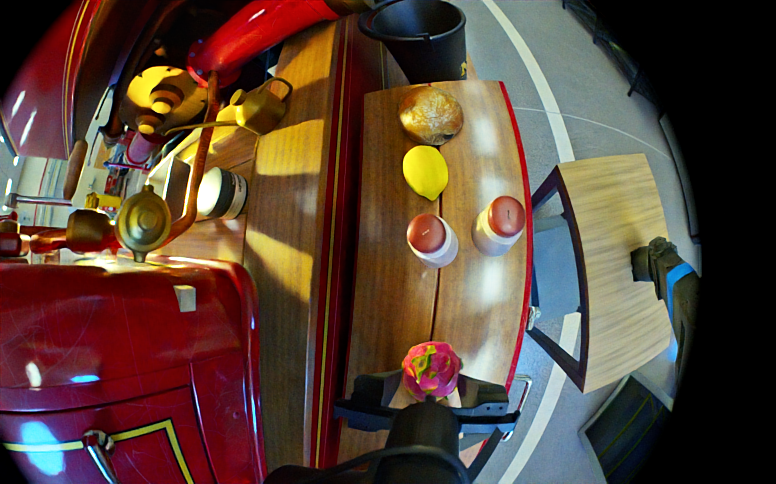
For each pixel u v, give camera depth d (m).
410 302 0.316
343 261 0.416
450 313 0.286
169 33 0.314
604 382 0.160
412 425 0.129
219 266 0.232
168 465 0.122
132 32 0.301
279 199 0.352
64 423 0.051
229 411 0.192
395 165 0.328
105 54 0.227
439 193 0.296
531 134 0.727
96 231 0.139
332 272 0.386
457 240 0.276
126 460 0.088
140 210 0.125
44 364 0.052
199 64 0.366
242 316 0.208
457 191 0.280
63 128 0.274
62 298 0.082
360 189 0.374
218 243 0.443
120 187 7.508
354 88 0.412
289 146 0.345
